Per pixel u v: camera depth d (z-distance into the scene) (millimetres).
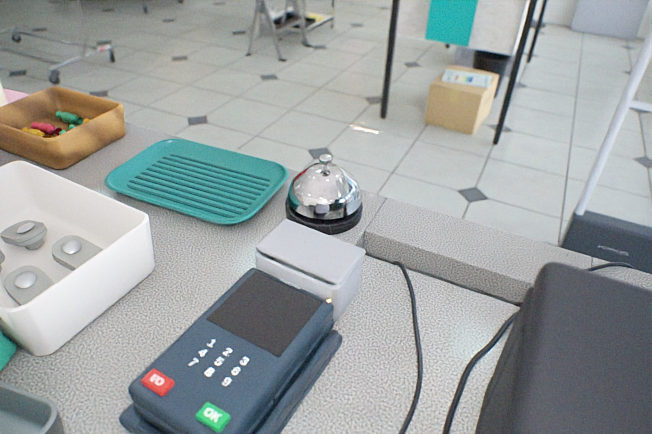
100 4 4894
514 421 185
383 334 384
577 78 3546
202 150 595
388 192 2208
